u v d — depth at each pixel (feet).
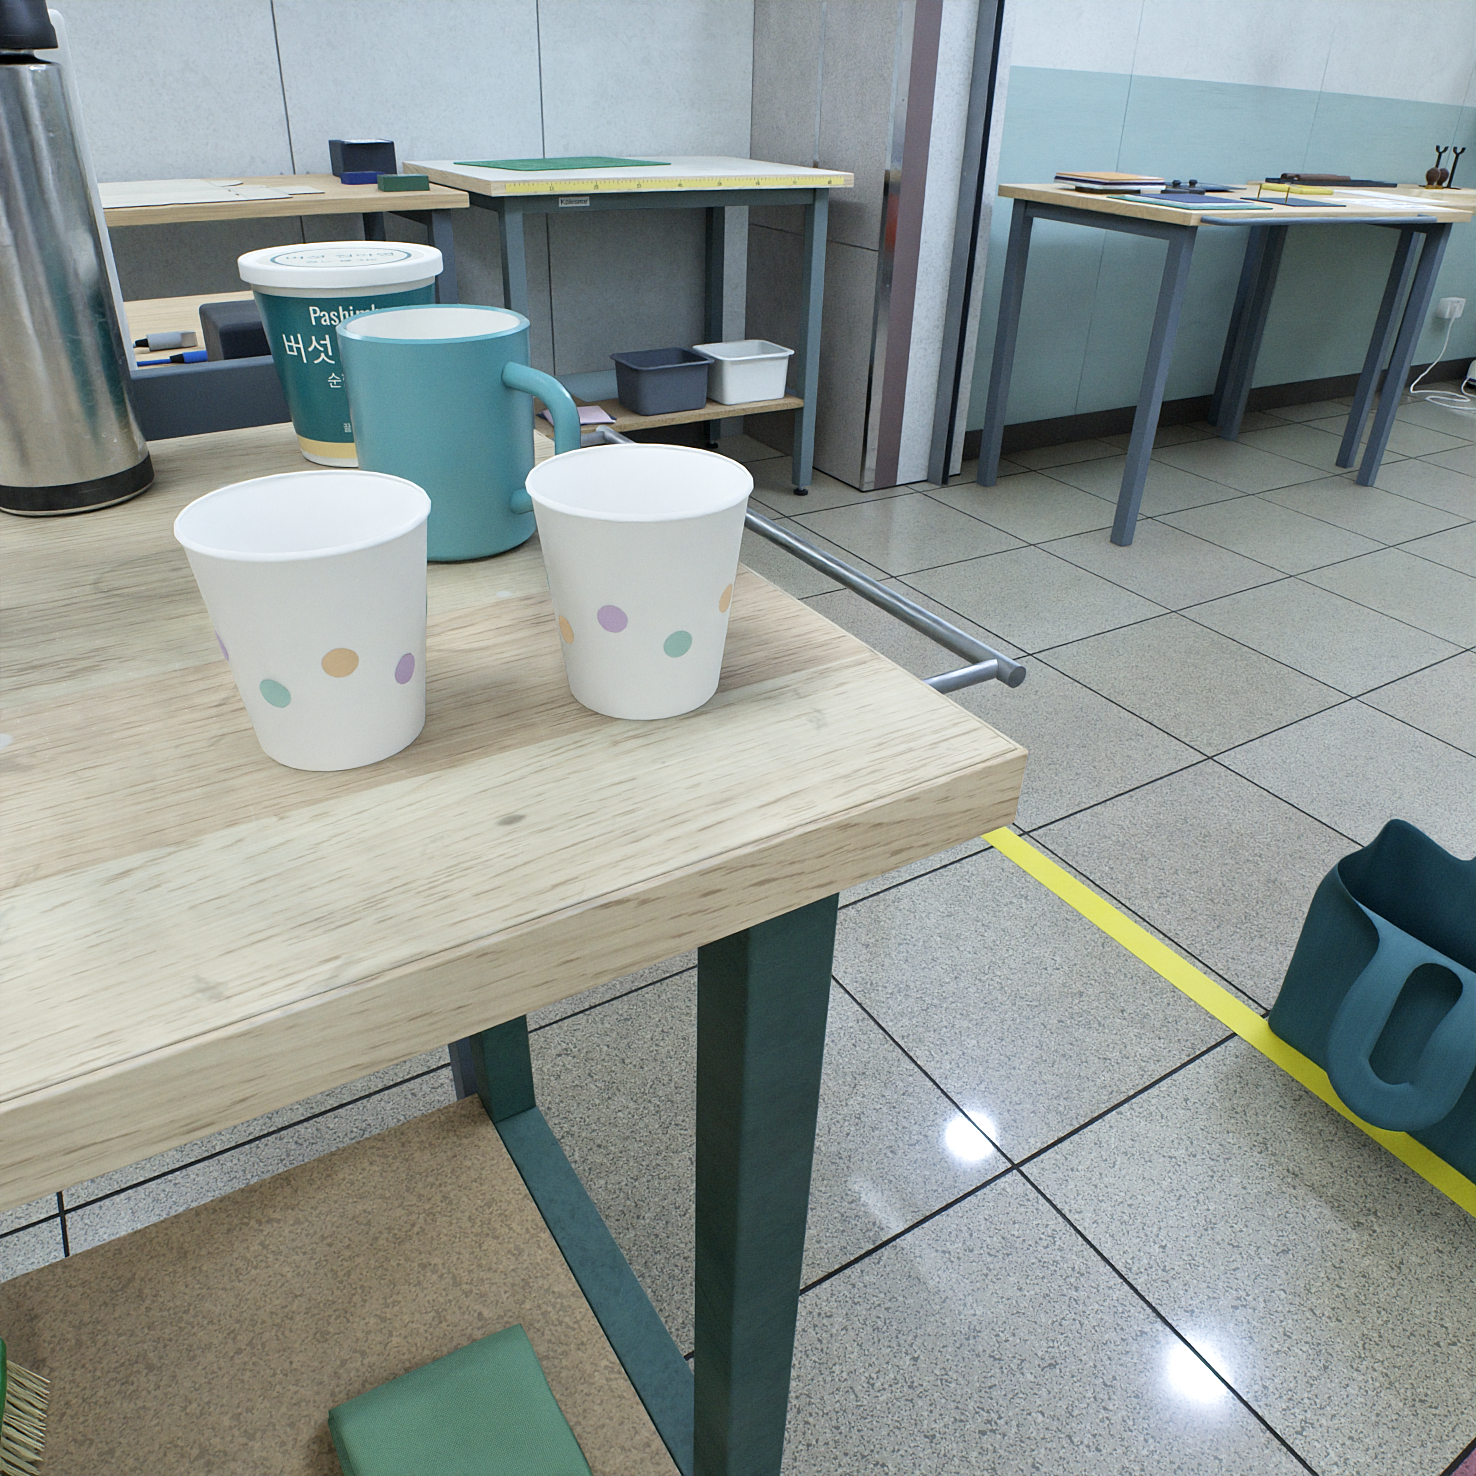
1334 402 13.598
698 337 10.602
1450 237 13.561
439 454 1.472
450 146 8.640
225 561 0.956
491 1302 2.583
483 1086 3.020
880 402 9.521
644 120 9.355
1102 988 4.581
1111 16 9.316
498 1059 2.932
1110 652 7.288
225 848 0.989
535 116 8.873
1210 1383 3.155
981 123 8.547
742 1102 1.439
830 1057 4.222
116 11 7.103
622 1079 4.098
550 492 1.196
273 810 1.042
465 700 1.232
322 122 8.084
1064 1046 4.299
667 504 1.270
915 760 1.152
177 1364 2.413
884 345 9.263
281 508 1.136
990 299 10.067
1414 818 5.718
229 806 1.045
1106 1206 3.678
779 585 8.056
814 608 7.731
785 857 1.047
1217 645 7.435
